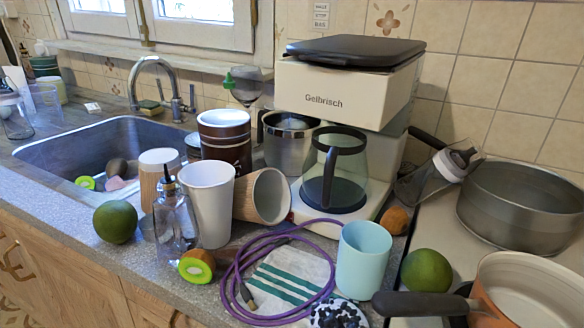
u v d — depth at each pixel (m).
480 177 0.676
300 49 0.452
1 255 1.032
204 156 0.621
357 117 0.446
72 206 0.634
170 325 0.526
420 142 0.808
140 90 1.238
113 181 0.984
